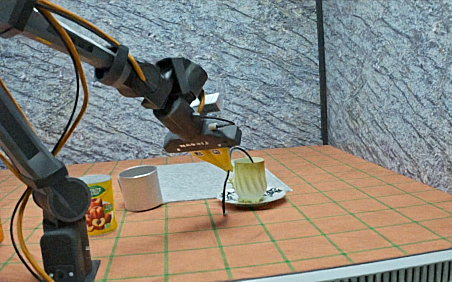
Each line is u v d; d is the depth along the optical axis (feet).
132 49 5.057
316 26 5.316
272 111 5.393
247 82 5.299
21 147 1.776
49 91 4.989
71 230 1.896
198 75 2.374
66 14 1.806
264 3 5.189
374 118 4.128
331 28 5.009
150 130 5.222
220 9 5.129
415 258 2.013
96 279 1.985
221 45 5.193
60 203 1.860
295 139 5.484
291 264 2.053
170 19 5.067
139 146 5.231
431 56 3.080
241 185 3.044
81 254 1.953
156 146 5.259
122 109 5.141
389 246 2.166
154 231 2.637
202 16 5.113
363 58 4.246
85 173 4.549
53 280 1.794
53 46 1.916
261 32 5.235
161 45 5.097
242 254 2.215
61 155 5.115
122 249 2.359
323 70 5.351
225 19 5.155
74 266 1.870
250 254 2.208
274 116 5.405
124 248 2.373
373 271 1.922
